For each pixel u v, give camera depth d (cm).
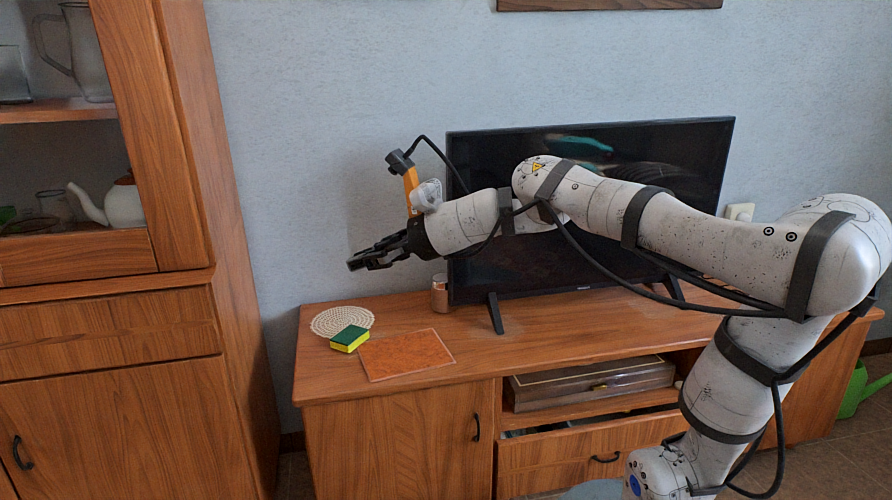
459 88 126.7
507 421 125.0
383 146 128.3
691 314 129.4
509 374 110.7
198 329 93.3
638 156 120.2
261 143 121.9
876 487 141.1
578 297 139.5
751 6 134.2
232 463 106.3
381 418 109.9
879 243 41.3
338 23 115.4
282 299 138.6
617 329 123.5
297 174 126.5
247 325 120.1
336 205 131.6
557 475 128.5
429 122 128.4
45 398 92.2
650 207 53.4
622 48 131.4
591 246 127.2
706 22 133.4
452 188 113.6
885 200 170.1
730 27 135.3
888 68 150.4
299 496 142.8
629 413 151.8
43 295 86.2
